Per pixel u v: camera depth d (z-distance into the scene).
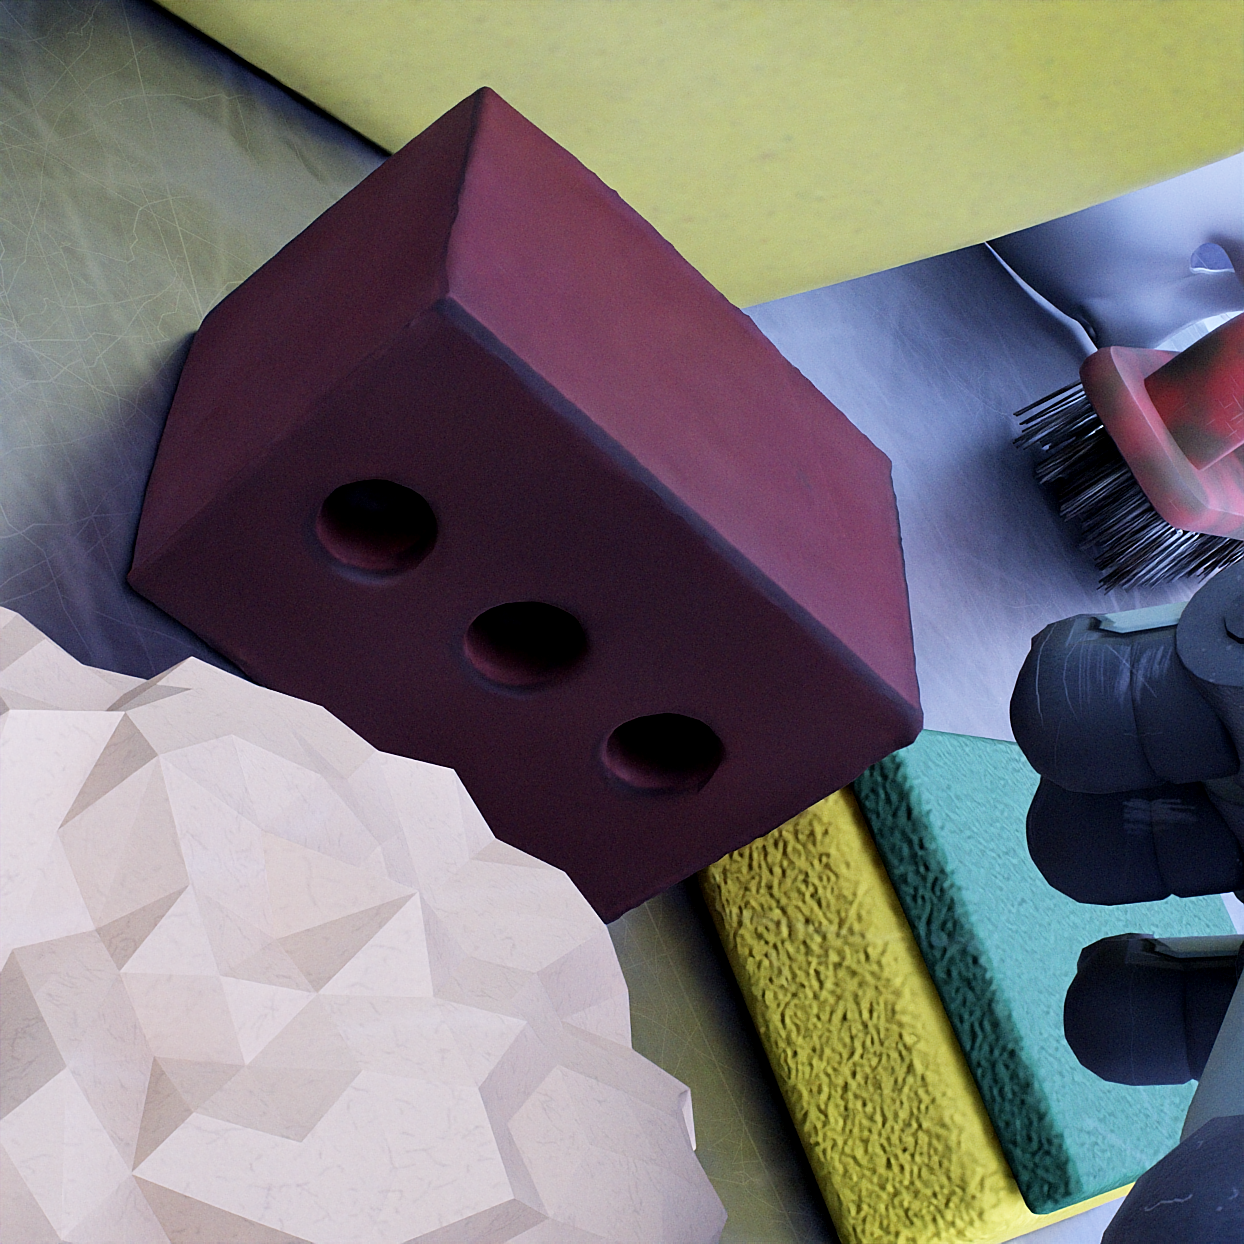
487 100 0.220
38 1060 0.105
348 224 0.225
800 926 0.252
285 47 0.283
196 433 0.218
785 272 0.329
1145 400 0.456
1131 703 0.149
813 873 0.251
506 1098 0.125
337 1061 0.117
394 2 0.275
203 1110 0.110
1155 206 0.509
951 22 0.278
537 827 0.233
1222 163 0.494
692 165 0.306
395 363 0.191
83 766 0.121
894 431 0.419
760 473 0.221
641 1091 0.145
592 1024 0.158
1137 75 0.286
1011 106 0.292
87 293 0.232
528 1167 0.123
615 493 0.200
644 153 0.304
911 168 0.305
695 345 0.227
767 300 0.340
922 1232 0.236
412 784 0.158
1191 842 0.162
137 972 0.116
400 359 0.191
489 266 0.198
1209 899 0.308
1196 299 0.568
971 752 0.264
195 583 0.210
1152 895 0.167
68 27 0.259
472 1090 0.119
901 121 0.296
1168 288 0.562
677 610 0.210
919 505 0.407
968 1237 0.234
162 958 0.117
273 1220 0.107
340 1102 0.114
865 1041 0.244
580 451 0.197
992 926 0.241
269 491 0.202
